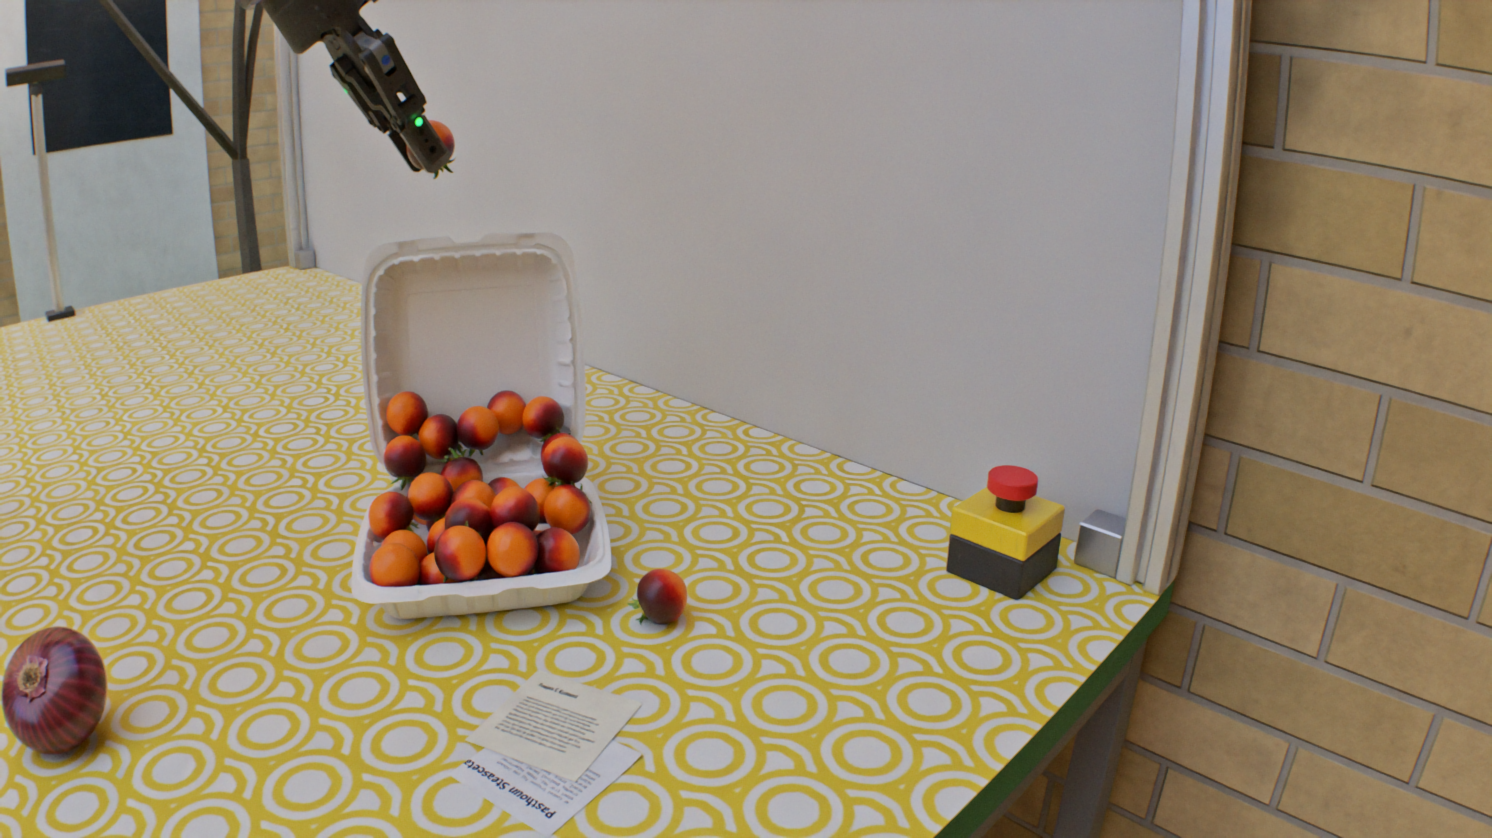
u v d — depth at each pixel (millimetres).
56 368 1212
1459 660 584
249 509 800
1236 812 751
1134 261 686
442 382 822
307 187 1850
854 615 670
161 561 699
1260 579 703
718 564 739
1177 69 624
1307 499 662
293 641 609
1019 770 538
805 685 590
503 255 808
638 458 937
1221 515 720
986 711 563
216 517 781
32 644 466
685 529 794
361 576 629
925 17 764
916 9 768
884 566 739
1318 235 615
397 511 685
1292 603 685
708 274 1027
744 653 624
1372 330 599
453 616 653
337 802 467
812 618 666
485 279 828
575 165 1155
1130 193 675
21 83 1357
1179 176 607
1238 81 582
